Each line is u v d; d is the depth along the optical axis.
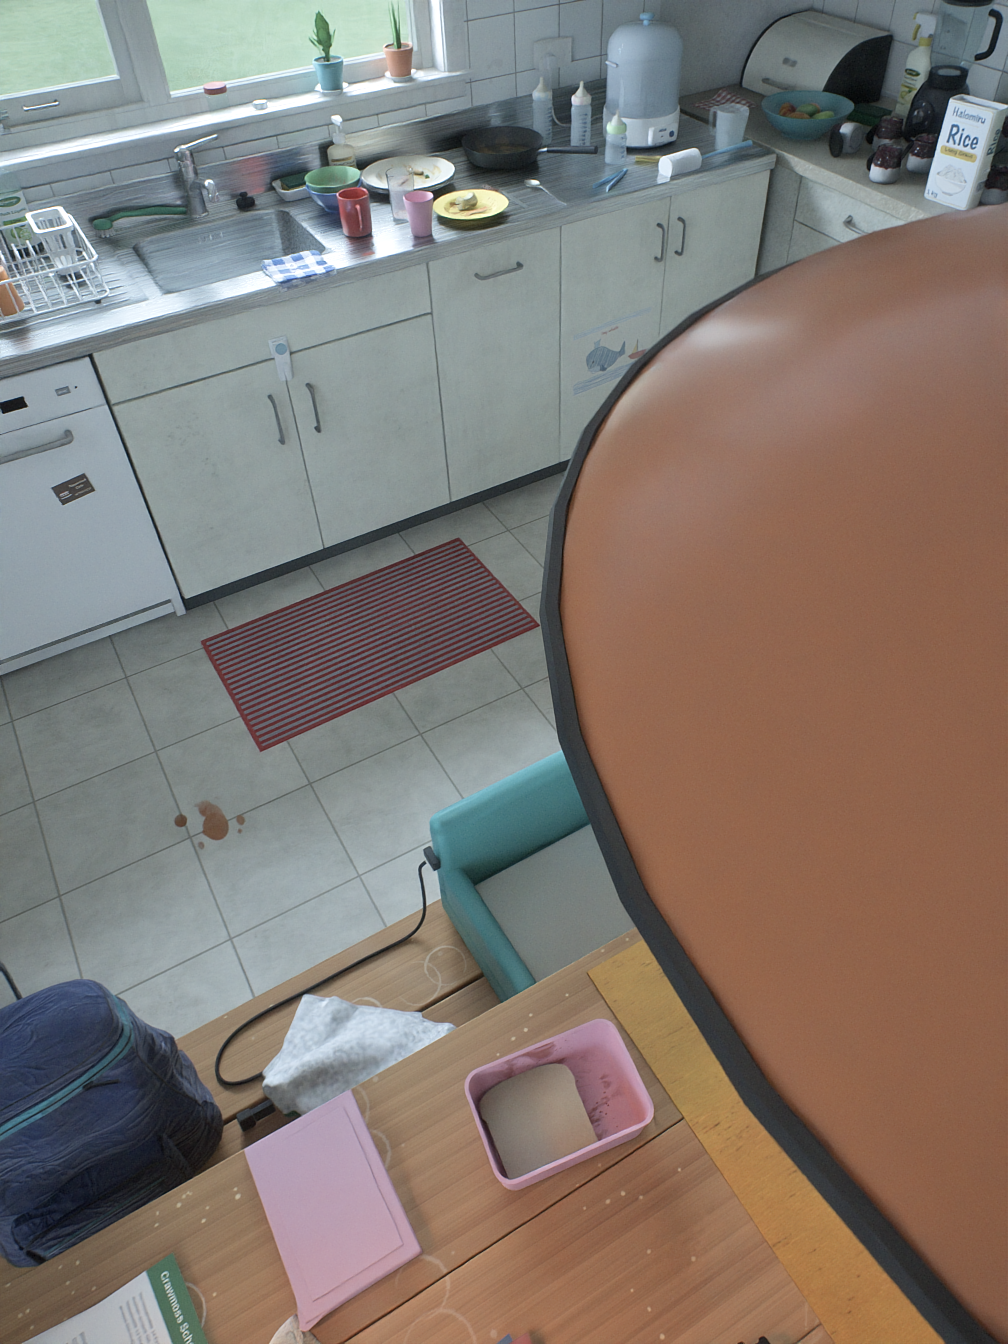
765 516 0.158
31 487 2.279
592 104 3.013
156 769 2.415
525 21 2.762
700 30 3.062
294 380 2.451
